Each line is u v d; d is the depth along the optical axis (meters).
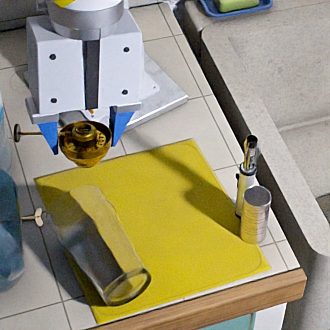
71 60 0.863
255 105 1.431
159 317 1.162
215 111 1.413
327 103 1.778
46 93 0.875
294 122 1.781
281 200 1.335
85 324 1.144
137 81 0.912
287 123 1.774
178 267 1.215
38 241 1.217
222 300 1.189
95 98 0.902
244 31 1.544
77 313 1.153
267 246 1.256
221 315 1.211
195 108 1.412
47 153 1.319
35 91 0.885
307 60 1.658
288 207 1.313
